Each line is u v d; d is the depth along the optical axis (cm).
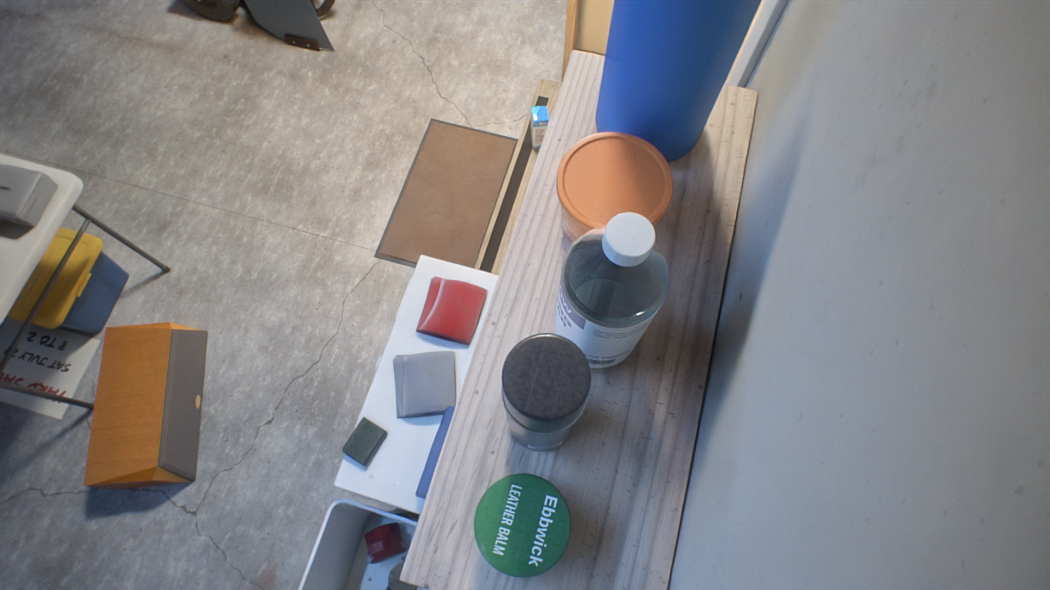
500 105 285.8
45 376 240.4
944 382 22.7
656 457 57.8
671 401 59.8
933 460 22.0
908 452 23.8
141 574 213.8
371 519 168.8
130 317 249.7
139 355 223.9
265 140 280.6
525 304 63.7
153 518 220.8
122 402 217.9
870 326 29.8
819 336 35.8
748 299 53.8
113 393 219.6
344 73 294.2
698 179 68.9
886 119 34.2
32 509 222.2
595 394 60.1
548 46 298.4
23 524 220.3
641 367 61.0
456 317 149.1
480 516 52.4
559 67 293.6
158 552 216.5
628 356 61.5
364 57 297.6
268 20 289.8
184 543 217.5
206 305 251.2
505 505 52.7
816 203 42.5
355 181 271.8
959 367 22.0
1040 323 18.5
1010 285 20.4
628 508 56.2
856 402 29.1
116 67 298.1
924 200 27.7
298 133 281.7
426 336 151.7
